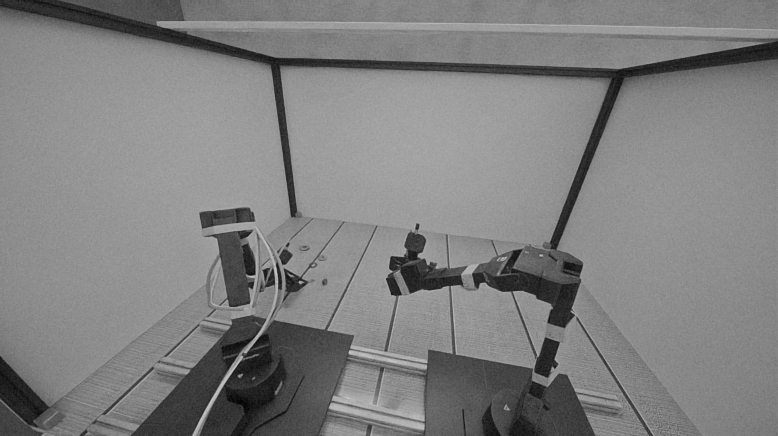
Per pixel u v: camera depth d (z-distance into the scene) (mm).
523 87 1098
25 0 469
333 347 728
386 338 807
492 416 512
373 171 1381
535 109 1125
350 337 761
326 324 845
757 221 546
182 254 878
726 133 625
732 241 587
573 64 1115
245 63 1055
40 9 484
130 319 738
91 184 616
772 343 500
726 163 617
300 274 1073
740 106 602
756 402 512
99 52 600
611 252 961
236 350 553
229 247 544
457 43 1155
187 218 881
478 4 1084
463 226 1426
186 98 825
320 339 750
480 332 845
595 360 769
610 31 552
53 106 538
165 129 772
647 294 789
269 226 1361
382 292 998
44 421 540
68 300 599
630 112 949
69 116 564
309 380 640
